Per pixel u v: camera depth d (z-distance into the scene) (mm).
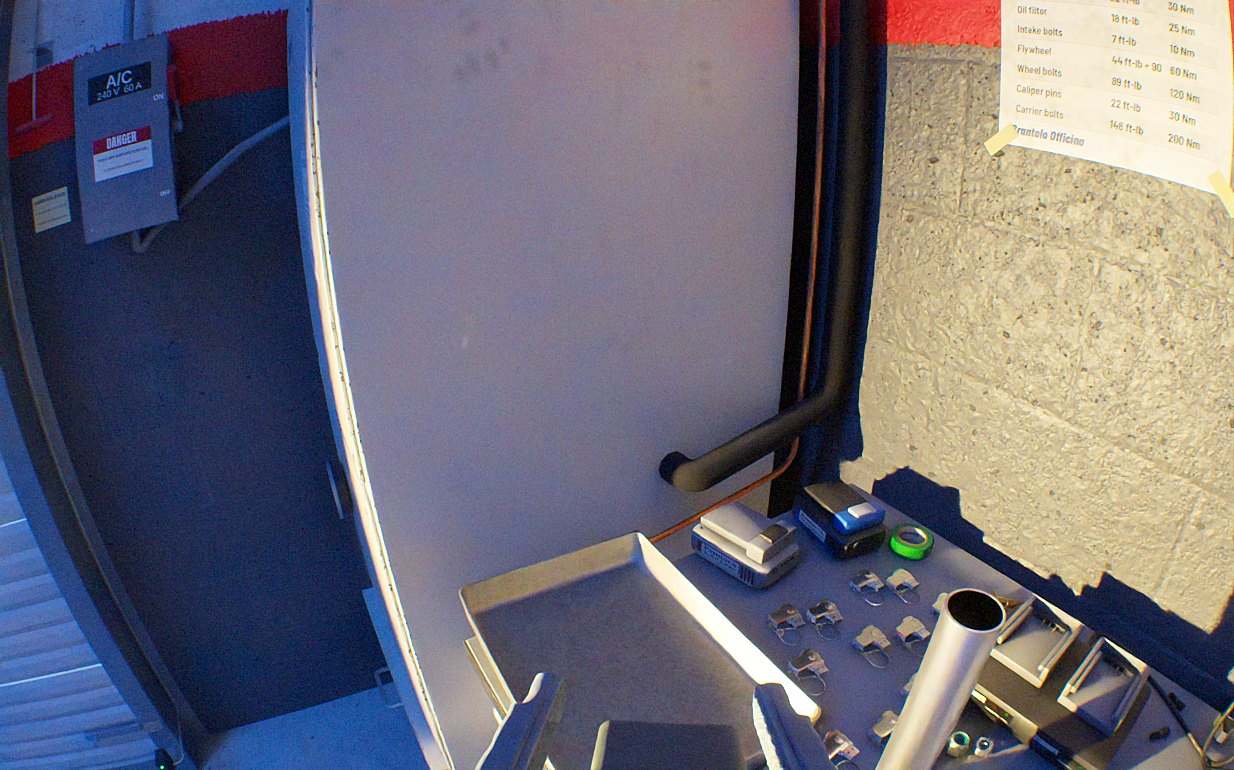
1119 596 605
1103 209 545
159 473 1104
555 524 809
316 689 1499
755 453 865
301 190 735
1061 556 679
